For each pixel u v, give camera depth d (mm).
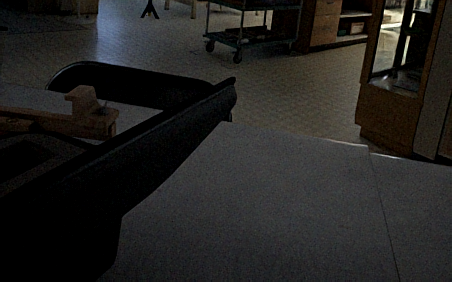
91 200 210
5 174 448
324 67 4086
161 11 5810
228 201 589
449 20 2161
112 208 284
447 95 2207
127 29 4553
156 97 946
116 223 424
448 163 2423
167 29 4797
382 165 748
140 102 946
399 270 497
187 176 636
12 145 448
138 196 342
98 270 419
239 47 3734
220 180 637
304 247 518
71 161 188
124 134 221
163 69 3401
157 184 379
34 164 463
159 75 929
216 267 468
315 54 4550
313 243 527
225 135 784
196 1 5532
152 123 246
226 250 496
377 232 562
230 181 638
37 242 191
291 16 4570
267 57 4174
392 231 567
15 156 454
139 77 937
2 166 442
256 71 3674
